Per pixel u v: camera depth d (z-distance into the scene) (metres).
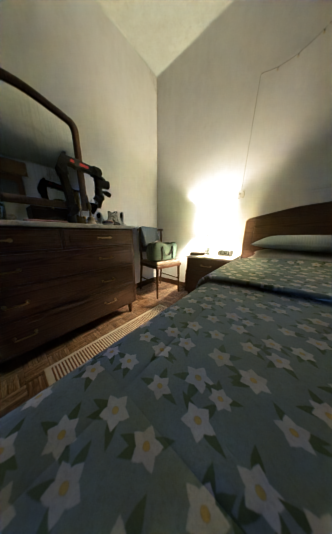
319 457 0.131
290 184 1.184
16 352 0.788
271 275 0.606
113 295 1.217
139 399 0.178
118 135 1.513
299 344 0.263
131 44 1.449
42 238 0.787
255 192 1.347
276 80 1.120
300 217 1.138
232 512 0.106
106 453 0.135
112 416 0.162
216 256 1.434
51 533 0.099
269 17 1.079
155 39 1.418
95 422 0.157
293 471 0.123
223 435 0.146
